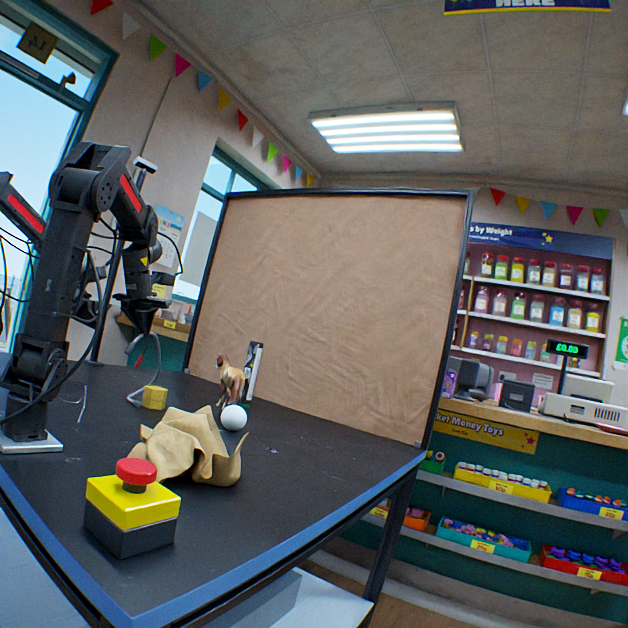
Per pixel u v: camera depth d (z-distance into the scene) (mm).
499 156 2896
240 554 356
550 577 1019
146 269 769
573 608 1046
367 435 1154
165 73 2205
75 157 484
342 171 3997
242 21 2029
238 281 1579
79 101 1787
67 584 288
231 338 1556
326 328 1347
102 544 301
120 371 1238
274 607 844
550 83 1886
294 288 1446
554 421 1167
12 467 375
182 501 444
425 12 1682
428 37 1867
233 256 1621
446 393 1339
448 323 1115
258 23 2032
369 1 1702
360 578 1503
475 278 3051
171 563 308
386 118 2729
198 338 1654
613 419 1221
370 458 877
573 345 1355
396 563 1414
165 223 2492
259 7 1888
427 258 1203
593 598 1019
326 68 2383
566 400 1328
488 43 1764
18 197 666
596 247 2581
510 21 1550
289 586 896
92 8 1583
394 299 1240
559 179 2901
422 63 2106
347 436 1081
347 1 1736
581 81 1758
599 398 1304
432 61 2062
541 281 2914
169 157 2420
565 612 1055
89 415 673
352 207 1371
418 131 2791
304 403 1343
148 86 2127
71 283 489
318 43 2140
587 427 1167
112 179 499
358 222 1348
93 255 2092
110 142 2015
